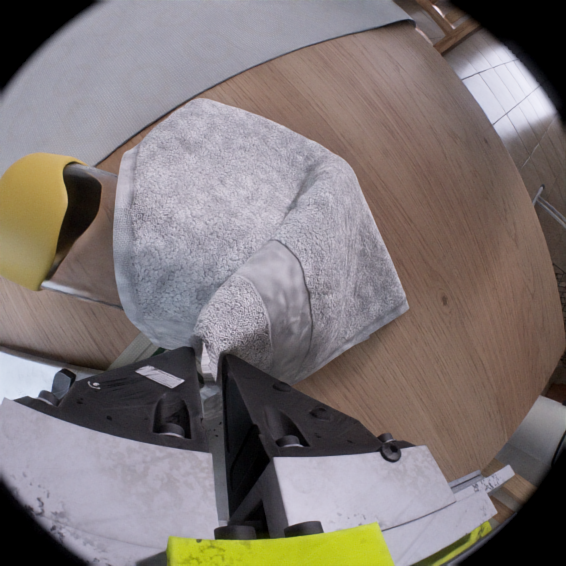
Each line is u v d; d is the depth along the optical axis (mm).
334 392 240
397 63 238
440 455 267
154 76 201
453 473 275
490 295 265
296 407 80
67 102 187
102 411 50
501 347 273
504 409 284
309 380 236
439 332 254
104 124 197
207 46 206
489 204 262
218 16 204
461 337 260
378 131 236
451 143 251
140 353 214
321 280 144
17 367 182
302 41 220
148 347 214
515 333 278
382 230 240
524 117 1210
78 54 183
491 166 262
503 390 280
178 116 166
